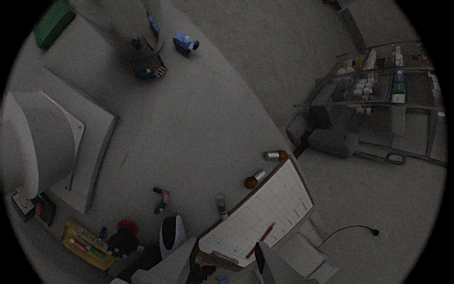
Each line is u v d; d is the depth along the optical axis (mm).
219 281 282
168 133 185
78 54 113
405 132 498
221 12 891
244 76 1087
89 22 52
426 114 325
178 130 188
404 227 257
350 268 372
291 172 263
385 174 533
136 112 165
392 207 387
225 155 216
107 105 150
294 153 1408
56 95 103
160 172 193
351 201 642
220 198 217
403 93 379
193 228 230
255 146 228
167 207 207
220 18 905
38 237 92
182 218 219
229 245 262
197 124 194
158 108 173
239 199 243
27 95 56
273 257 89
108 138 155
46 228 127
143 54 136
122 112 159
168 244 143
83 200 145
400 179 419
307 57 1229
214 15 884
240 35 990
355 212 574
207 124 198
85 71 125
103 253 176
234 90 198
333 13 1222
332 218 672
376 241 358
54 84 98
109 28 68
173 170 198
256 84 1132
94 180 157
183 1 776
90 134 135
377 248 328
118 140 165
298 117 1297
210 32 919
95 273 167
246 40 1015
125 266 206
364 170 688
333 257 491
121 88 151
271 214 274
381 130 711
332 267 232
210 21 892
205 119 196
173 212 212
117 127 161
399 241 239
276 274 68
